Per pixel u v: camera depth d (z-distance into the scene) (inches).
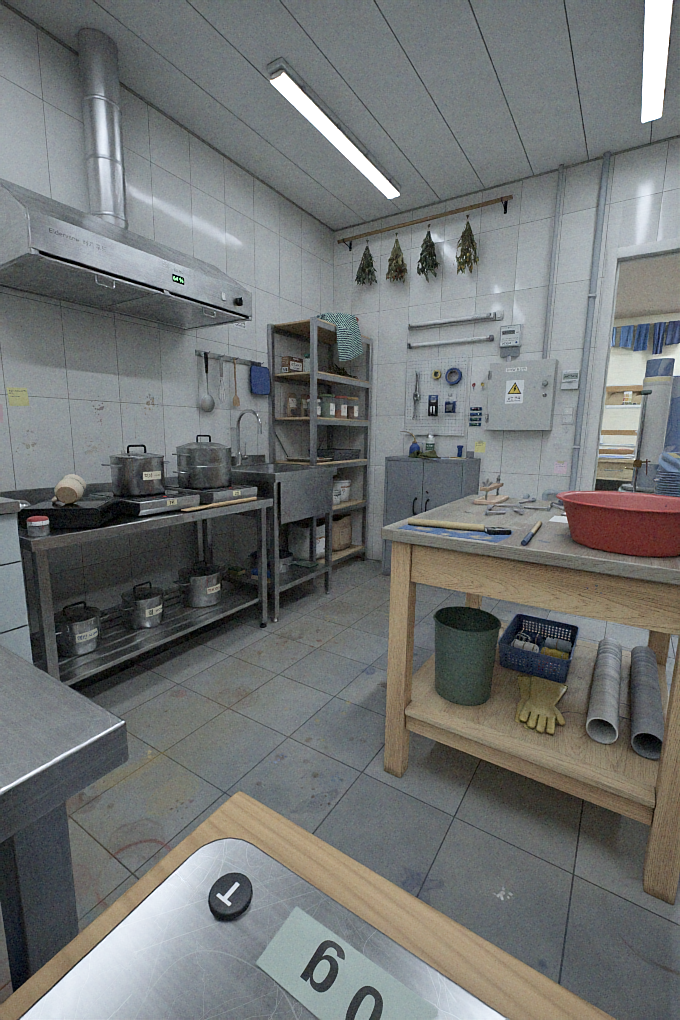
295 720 66.25
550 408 111.12
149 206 89.86
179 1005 5.91
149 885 8.17
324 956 6.47
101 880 42.36
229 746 60.60
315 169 108.88
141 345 91.52
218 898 7.17
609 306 105.38
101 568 89.31
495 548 44.09
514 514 60.37
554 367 109.43
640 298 207.13
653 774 43.85
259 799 51.93
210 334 105.79
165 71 79.76
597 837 47.58
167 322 92.57
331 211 129.45
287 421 131.57
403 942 7.31
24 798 11.20
